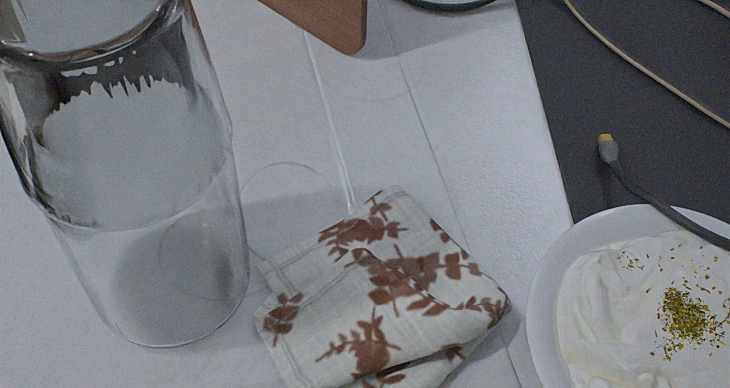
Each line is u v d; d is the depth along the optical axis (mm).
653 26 552
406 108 506
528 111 507
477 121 501
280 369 394
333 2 503
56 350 405
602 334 382
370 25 551
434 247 428
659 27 551
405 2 565
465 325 385
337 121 499
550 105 506
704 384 365
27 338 408
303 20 538
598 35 540
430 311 386
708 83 521
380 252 431
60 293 424
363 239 437
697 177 475
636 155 484
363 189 468
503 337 416
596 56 533
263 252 442
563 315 397
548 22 552
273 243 445
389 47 538
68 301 421
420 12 560
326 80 519
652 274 396
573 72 524
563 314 398
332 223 454
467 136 494
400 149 487
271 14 555
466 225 456
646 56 534
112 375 398
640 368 368
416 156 484
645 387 368
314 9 522
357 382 393
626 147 487
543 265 405
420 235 433
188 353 405
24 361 401
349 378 385
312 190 467
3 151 479
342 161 481
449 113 505
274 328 410
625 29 549
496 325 416
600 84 518
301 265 429
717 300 383
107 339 409
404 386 384
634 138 492
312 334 401
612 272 395
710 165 480
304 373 388
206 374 399
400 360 385
